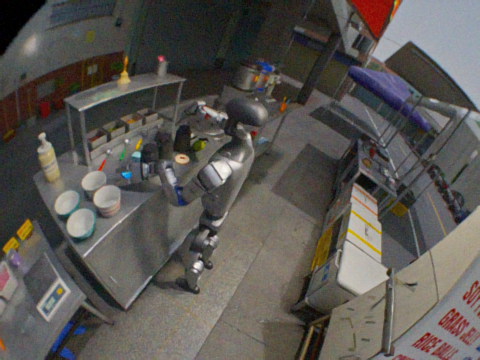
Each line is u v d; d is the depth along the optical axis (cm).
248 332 136.8
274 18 162.7
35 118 148.8
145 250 98.2
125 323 104.7
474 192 193.1
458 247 53.0
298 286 178.0
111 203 65.9
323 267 155.4
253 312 148.4
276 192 248.5
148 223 88.1
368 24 138.2
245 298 153.4
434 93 179.1
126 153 85.1
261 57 209.2
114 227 61.9
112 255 69.4
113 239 65.9
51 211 50.0
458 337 52.5
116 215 64.6
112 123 84.0
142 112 101.5
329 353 94.9
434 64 97.6
